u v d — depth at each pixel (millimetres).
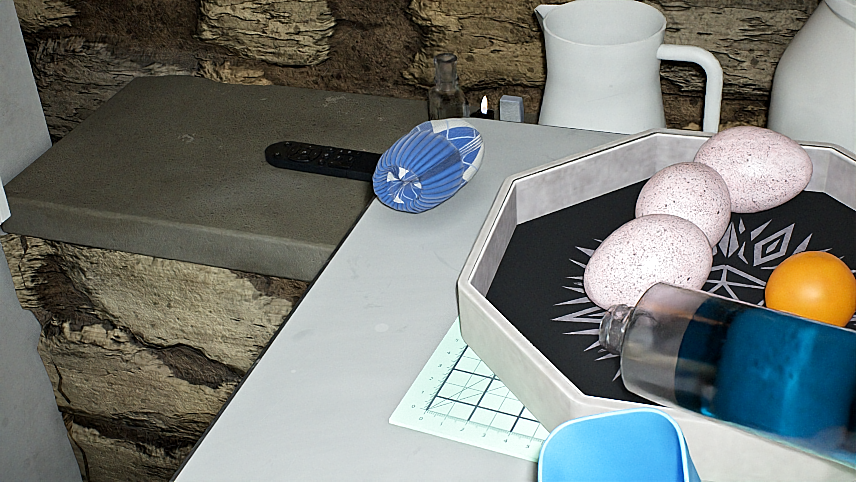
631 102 1014
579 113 1022
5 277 1311
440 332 717
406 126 1325
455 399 661
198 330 1250
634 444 510
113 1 1450
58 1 1461
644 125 1029
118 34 1479
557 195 802
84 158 1307
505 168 879
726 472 587
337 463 628
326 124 1340
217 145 1314
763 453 573
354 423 653
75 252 1254
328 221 1166
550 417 624
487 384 670
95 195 1237
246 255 1170
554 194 800
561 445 503
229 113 1378
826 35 921
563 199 806
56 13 1473
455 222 820
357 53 1374
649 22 1048
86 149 1325
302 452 636
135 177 1264
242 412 666
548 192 796
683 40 1210
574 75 1006
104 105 1417
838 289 645
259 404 671
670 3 1195
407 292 754
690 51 990
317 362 700
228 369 1290
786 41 1179
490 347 668
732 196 765
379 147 1287
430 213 832
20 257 1295
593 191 816
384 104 1374
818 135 916
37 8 1475
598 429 501
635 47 982
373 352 705
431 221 823
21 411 1372
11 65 1271
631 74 998
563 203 808
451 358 691
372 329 724
